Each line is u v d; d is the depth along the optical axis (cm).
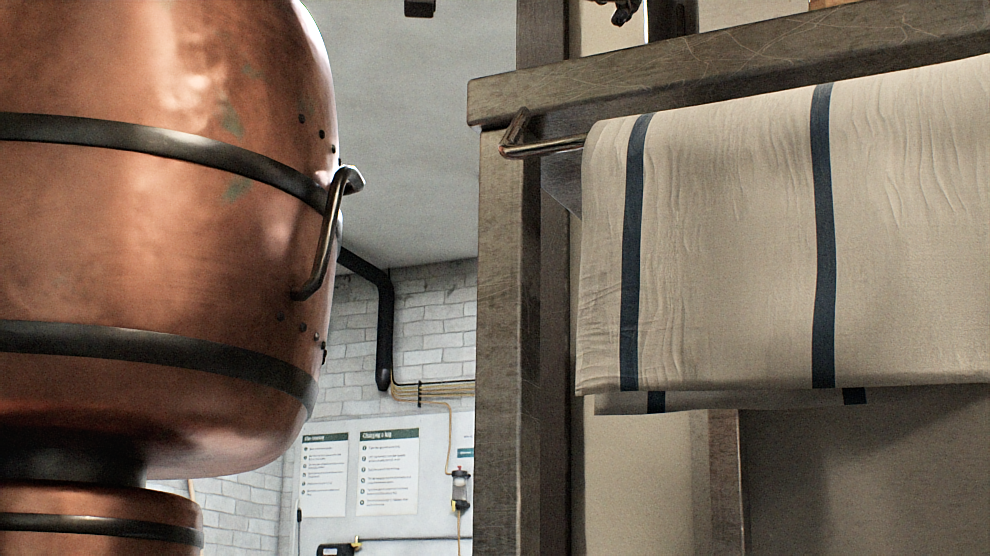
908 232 60.0
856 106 63.6
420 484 585.5
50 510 81.3
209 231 82.8
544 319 138.0
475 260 608.8
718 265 64.8
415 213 549.1
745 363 62.2
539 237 79.8
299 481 616.3
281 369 86.8
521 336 75.4
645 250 66.4
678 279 65.8
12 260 78.3
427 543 575.2
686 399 66.6
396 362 612.9
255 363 84.4
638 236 66.7
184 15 85.6
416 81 420.9
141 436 82.7
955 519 114.3
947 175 60.8
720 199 65.6
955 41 68.0
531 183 79.6
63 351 77.8
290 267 87.9
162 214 81.3
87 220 79.6
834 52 70.3
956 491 114.9
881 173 61.4
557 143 72.6
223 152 84.4
